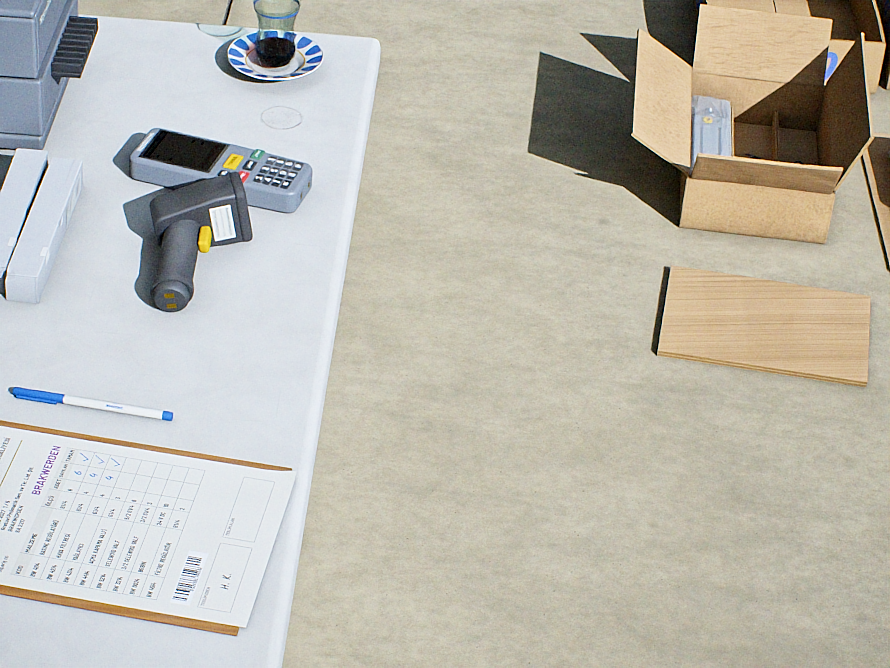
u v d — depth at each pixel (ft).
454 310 12.045
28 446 7.318
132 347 7.764
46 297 7.949
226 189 8.137
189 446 7.388
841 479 11.181
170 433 7.432
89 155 8.646
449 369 11.660
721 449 11.304
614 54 14.178
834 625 10.382
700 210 12.669
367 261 12.333
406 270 12.292
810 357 11.857
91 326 7.839
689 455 11.254
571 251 12.522
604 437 11.321
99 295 7.977
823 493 11.092
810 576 10.628
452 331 11.905
